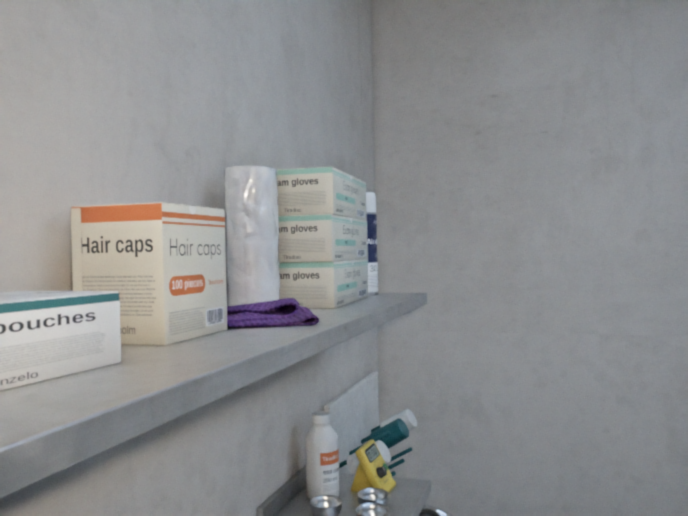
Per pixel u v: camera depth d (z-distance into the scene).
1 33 0.584
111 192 0.727
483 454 1.743
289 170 0.956
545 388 1.692
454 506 1.769
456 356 1.759
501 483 1.730
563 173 1.669
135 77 0.772
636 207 1.619
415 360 1.793
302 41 1.299
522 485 1.714
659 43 1.597
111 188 0.727
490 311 1.730
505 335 1.720
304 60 1.308
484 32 1.722
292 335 0.648
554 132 1.674
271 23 1.155
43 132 0.630
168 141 0.837
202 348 0.572
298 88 1.274
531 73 1.688
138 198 0.774
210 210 0.677
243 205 0.883
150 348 0.579
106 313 0.490
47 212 0.634
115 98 0.736
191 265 0.639
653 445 1.617
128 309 0.605
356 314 0.849
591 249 1.652
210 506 0.923
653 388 1.615
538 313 1.694
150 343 0.599
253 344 0.590
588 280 1.656
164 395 0.403
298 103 1.273
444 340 1.768
